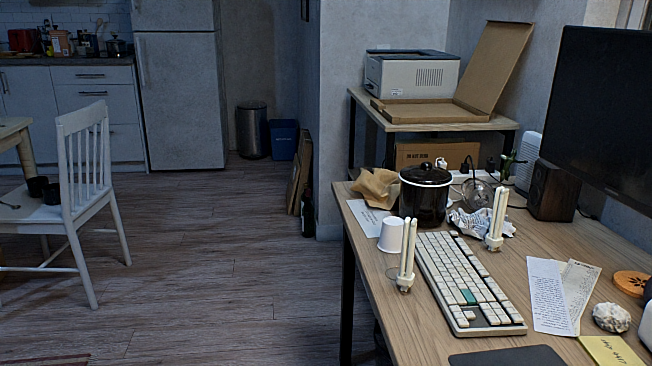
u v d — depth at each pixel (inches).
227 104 163.57
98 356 70.03
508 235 45.84
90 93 134.48
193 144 141.94
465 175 58.85
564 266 40.66
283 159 158.54
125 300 83.29
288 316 79.43
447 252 40.56
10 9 144.59
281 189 134.05
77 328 76.01
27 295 84.43
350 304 63.98
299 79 152.81
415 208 46.49
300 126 155.53
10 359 69.27
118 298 83.83
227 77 160.13
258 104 154.61
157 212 118.50
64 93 133.67
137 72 136.43
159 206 122.02
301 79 143.48
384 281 38.23
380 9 88.17
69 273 91.42
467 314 32.51
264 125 157.89
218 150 143.54
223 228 110.39
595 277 39.01
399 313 34.27
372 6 87.80
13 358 69.47
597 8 51.38
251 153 159.02
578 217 50.24
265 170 149.30
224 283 88.65
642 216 44.37
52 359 69.07
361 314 80.14
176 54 131.70
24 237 105.24
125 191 131.53
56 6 145.73
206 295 84.94
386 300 35.76
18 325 76.57
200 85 135.64
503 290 37.17
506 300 34.10
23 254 98.14
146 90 134.43
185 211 119.23
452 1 87.94
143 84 131.44
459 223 45.86
